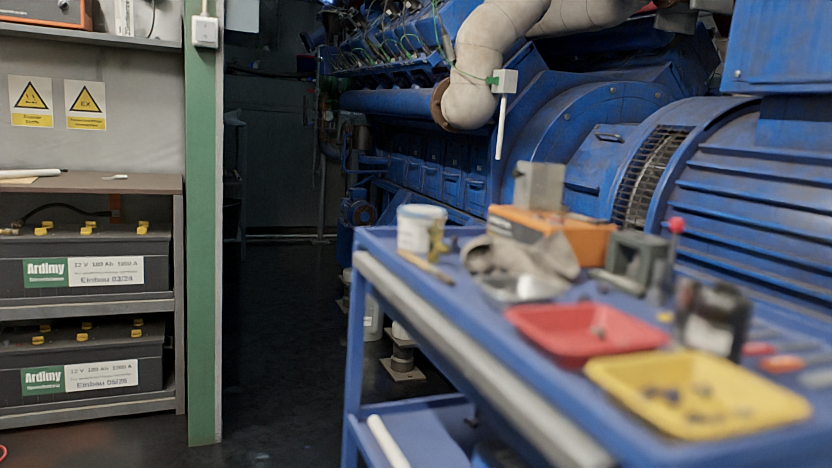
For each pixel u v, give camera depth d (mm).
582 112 2017
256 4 1651
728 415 499
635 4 2060
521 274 840
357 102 2891
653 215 1519
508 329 671
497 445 912
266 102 4637
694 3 2006
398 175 3167
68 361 1879
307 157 4807
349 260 3551
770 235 1258
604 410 451
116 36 1845
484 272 866
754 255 1289
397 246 1043
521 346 566
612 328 666
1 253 1740
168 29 2131
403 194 3025
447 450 1075
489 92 1793
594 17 2189
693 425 442
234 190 4488
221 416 1885
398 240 1033
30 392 1855
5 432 1849
